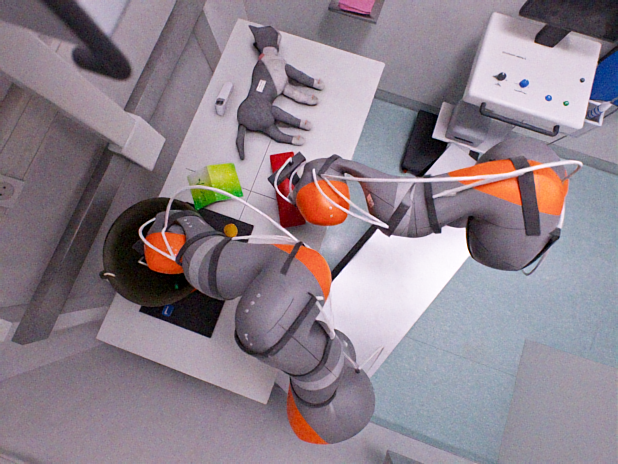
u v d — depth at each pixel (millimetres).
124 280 778
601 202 1846
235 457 955
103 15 212
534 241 462
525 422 1533
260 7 1557
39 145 756
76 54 200
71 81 623
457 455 1529
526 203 442
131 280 799
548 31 1004
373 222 530
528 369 1626
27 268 885
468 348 1714
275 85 1013
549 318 1738
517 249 476
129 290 764
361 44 1564
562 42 1061
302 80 1043
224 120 1082
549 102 1024
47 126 759
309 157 1058
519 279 1774
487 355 1707
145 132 892
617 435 1128
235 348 957
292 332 427
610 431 1154
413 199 519
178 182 1045
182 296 748
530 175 431
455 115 1366
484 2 1155
